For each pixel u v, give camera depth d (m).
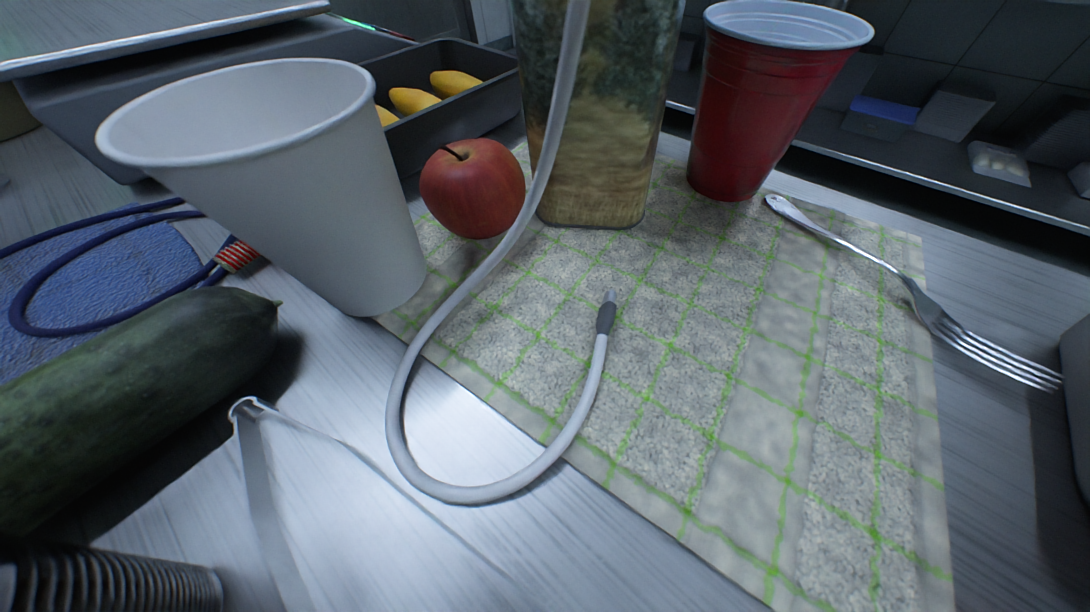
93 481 0.137
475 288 0.214
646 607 0.124
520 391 0.171
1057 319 0.207
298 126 0.175
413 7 2.270
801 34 0.233
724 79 0.207
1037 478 0.152
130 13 0.289
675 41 0.166
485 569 0.119
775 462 0.151
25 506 0.123
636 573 0.130
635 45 0.159
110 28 0.261
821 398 0.170
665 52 0.164
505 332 0.194
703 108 0.234
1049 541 0.137
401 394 0.170
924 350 0.188
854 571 0.128
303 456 0.155
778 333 0.194
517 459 0.155
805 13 0.227
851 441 0.157
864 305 0.208
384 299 0.192
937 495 0.143
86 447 0.129
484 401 0.170
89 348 0.137
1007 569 0.132
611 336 0.193
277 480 0.149
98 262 0.230
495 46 2.795
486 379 0.176
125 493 0.146
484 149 0.205
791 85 0.191
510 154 0.215
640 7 0.148
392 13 2.188
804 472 0.149
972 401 0.174
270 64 0.157
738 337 0.192
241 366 0.162
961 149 1.456
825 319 0.201
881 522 0.137
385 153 0.156
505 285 0.216
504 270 0.224
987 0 1.353
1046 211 1.187
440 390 0.176
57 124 0.236
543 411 0.165
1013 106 1.476
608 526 0.139
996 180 1.308
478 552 0.131
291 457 0.155
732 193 0.261
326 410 0.169
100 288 0.216
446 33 2.515
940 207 1.551
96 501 0.144
